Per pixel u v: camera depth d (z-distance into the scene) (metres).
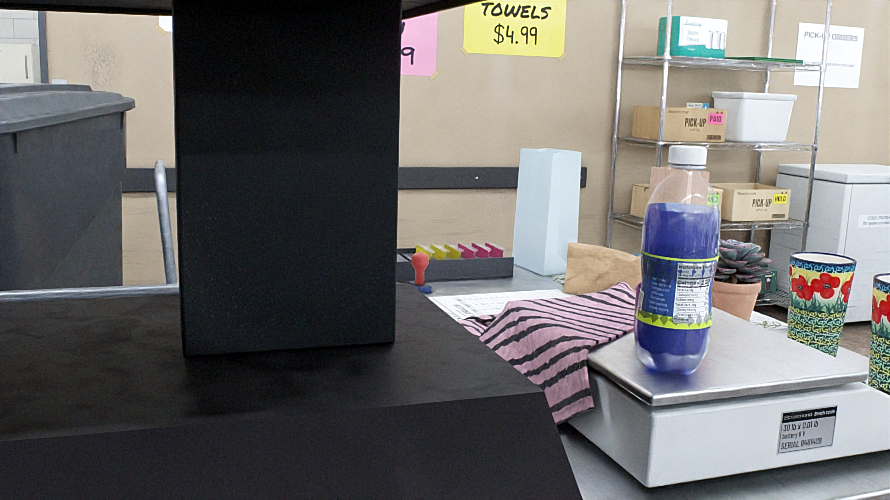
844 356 1.209
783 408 0.792
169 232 2.144
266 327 0.576
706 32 4.200
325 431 0.472
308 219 0.571
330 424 0.476
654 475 0.756
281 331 0.580
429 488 0.463
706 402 0.777
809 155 5.002
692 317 0.767
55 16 3.542
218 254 0.556
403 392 0.516
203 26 0.525
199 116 0.535
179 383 0.517
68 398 0.486
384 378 0.539
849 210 4.418
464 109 4.231
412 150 4.183
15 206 1.925
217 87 0.535
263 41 0.539
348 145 0.571
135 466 0.433
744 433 0.782
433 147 4.216
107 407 0.475
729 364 0.830
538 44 4.293
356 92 0.566
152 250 3.864
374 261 0.593
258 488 0.441
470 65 4.196
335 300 0.589
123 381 0.517
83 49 3.604
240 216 0.556
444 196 4.285
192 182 0.542
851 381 0.816
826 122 4.998
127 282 3.854
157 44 3.700
